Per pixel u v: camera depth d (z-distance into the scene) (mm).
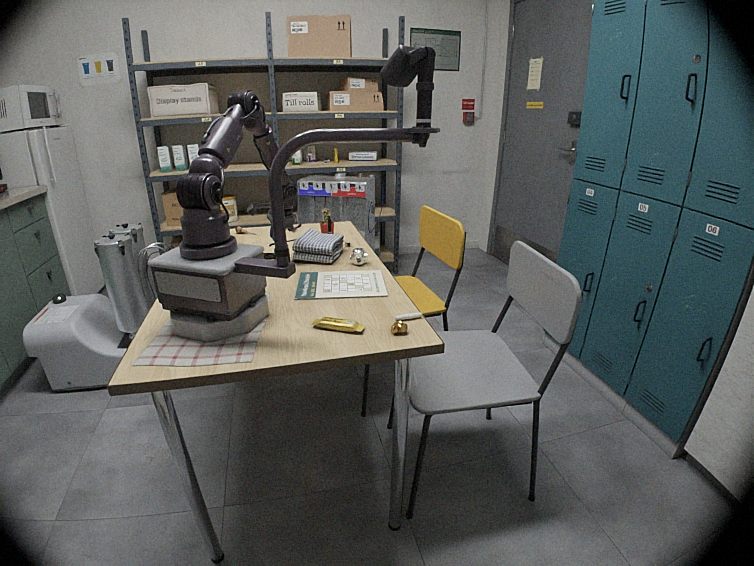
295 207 3167
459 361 1241
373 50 2849
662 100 1255
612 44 1425
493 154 3305
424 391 1107
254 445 1494
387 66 693
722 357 1161
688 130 1175
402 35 2446
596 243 1672
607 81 1487
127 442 1479
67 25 2303
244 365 773
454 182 3414
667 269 1329
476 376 1168
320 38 2413
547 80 2517
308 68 2777
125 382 715
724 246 1101
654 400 1413
